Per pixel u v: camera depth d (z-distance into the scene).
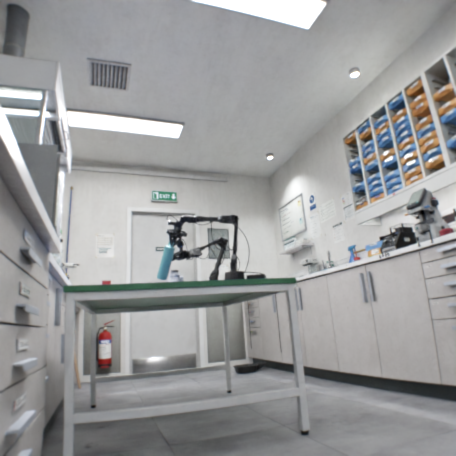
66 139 2.257
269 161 4.958
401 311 2.235
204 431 1.812
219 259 2.754
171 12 2.474
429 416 1.682
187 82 3.236
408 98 2.645
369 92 3.423
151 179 4.828
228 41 2.792
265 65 3.092
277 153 4.739
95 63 2.876
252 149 4.576
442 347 1.928
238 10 2.467
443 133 2.331
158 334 4.352
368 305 2.524
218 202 5.083
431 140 2.421
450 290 1.904
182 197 4.911
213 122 3.904
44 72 1.734
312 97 3.593
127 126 3.807
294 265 4.688
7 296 0.777
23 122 2.042
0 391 0.752
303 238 4.493
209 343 4.475
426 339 2.039
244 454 1.437
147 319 4.356
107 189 4.581
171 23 2.572
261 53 2.947
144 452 1.519
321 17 2.606
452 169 2.252
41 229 1.085
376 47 2.942
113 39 2.666
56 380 2.066
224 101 3.552
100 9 2.380
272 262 5.112
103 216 4.467
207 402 1.539
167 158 4.655
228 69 3.108
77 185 4.463
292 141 4.451
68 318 1.469
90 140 4.085
